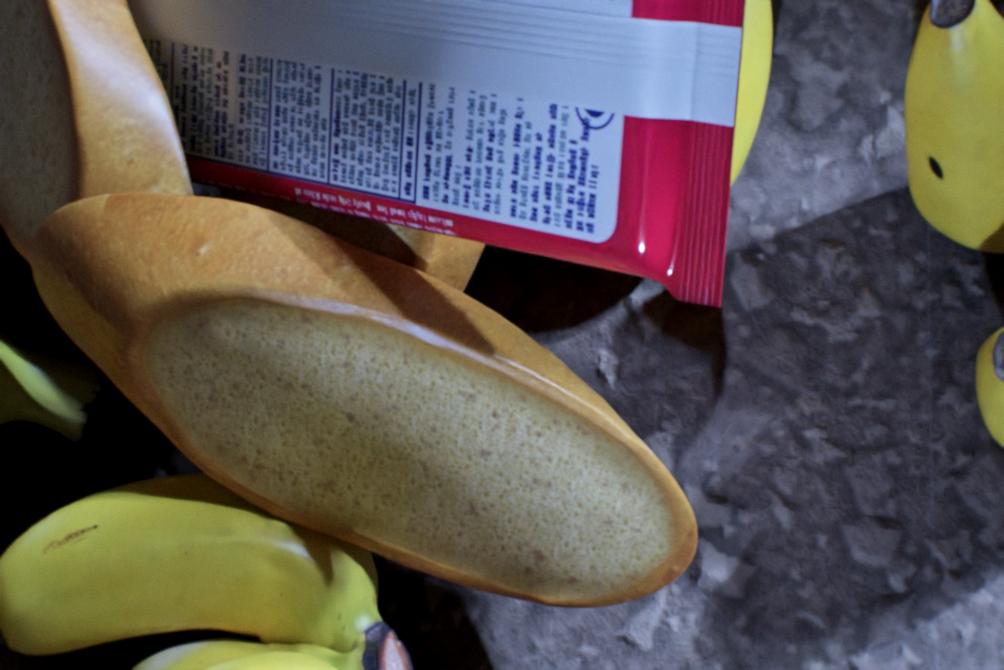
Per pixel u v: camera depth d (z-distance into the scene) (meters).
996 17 0.460
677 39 0.392
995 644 0.505
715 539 0.509
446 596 0.503
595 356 0.517
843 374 0.518
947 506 0.512
